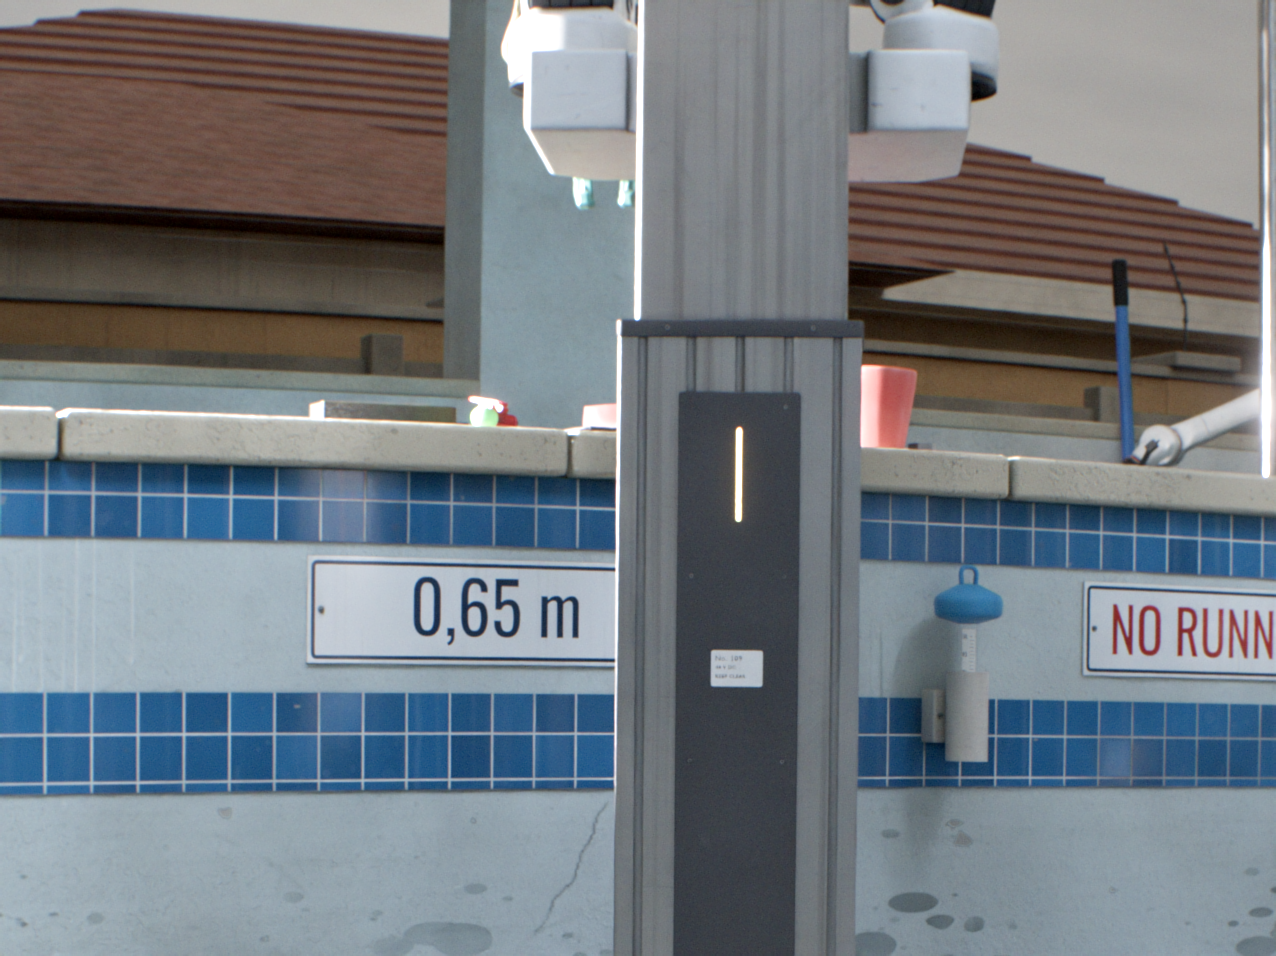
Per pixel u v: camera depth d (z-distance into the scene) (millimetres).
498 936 2961
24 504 2690
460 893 2937
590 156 2681
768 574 2487
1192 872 3359
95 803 2752
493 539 2916
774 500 2481
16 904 2724
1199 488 3289
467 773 2926
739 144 2470
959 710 3115
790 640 2491
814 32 2457
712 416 2476
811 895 2512
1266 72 3537
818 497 2481
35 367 5430
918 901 3188
